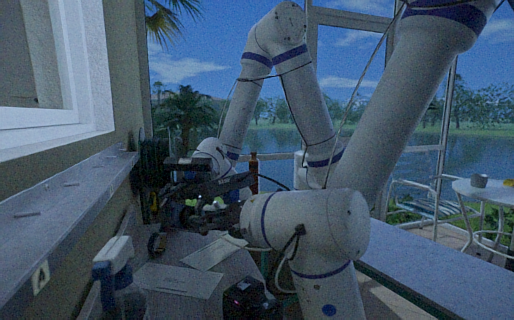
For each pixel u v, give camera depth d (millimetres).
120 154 920
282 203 397
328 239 336
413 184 2192
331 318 376
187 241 885
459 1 340
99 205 453
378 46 486
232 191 501
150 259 772
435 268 773
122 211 907
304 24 836
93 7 804
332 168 979
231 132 984
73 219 348
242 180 507
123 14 1182
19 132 433
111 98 859
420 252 863
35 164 362
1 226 282
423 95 438
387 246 904
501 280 721
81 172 526
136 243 868
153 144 1190
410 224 2797
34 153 361
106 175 601
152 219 1885
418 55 429
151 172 1149
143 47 1687
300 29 833
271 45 868
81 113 813
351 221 332
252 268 730
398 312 1606
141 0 1641
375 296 1748
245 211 440
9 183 304
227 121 994
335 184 507
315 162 989
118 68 991
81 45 785
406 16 443
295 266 386
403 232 1011
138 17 1651
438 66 427
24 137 446
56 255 286
